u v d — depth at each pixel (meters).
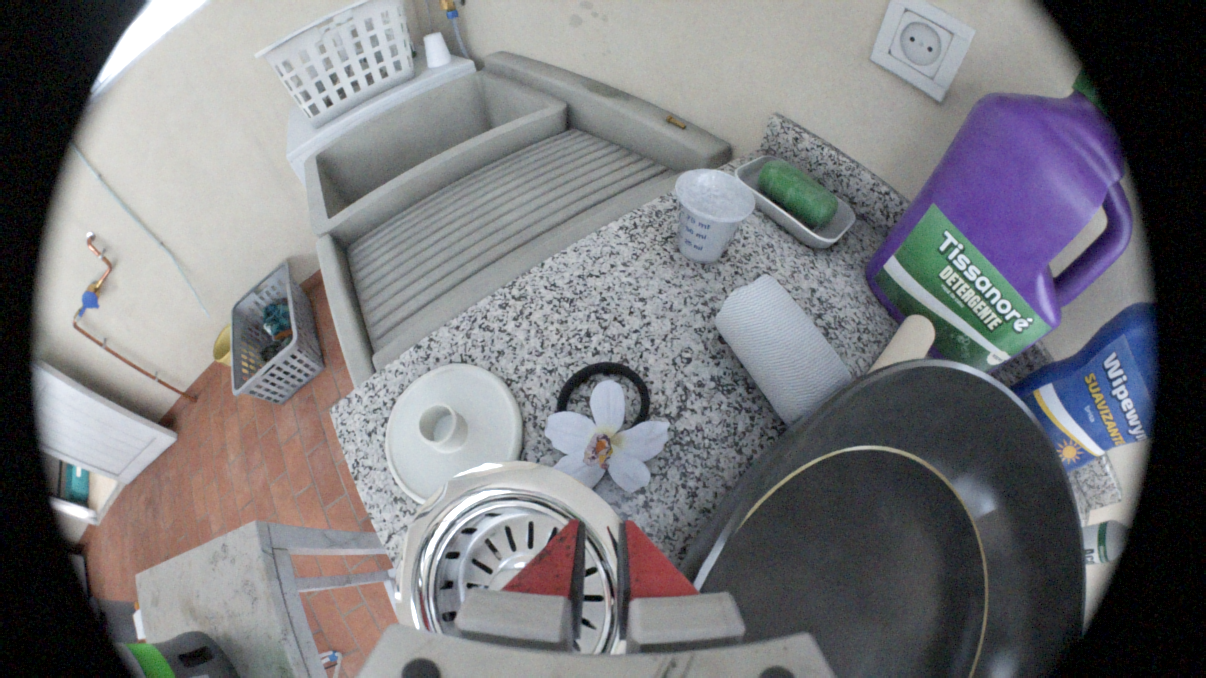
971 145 0.125
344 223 0.431
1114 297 0.088
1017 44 0.079
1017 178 0.102
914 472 0.183
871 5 0.166
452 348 0.248
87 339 0.519
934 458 0.180
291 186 1.072
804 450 0.184
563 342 0.248
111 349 0.638
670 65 0.406
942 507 0.167
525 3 0.512
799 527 0.176
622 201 0.408
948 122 0.181
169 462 0.998
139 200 0.546
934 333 0.210
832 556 0.165
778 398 0.189
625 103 0.478
